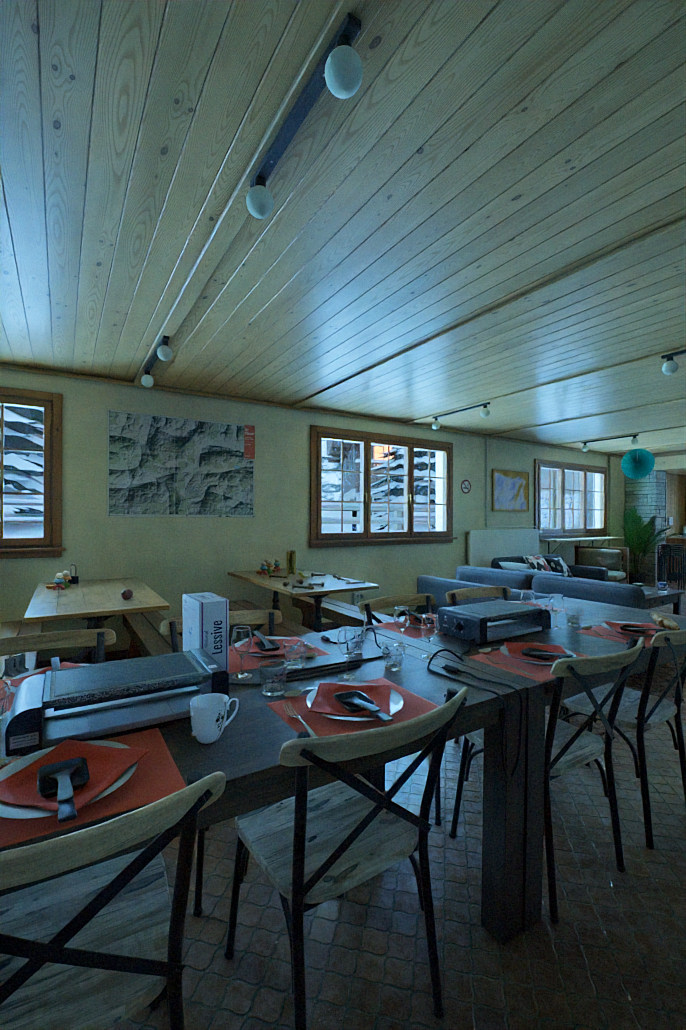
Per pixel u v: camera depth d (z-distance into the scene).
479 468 6.500
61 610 2.565
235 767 0.911
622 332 2.924
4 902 0.924
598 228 1.870
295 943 0.933
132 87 1.251
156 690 1.071
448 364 3.575
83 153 1.484
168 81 1.234
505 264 2.153
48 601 2.838
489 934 1.347
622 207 1.738
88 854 0.599
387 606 2.378
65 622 3.792
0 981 0.759
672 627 2.012
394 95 1.280
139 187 1.646
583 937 1.332
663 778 2.169
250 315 2.716
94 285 2.352
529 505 7.183
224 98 1.289
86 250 2.039
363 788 0.942
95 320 2.774
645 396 4.448
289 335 3.017
